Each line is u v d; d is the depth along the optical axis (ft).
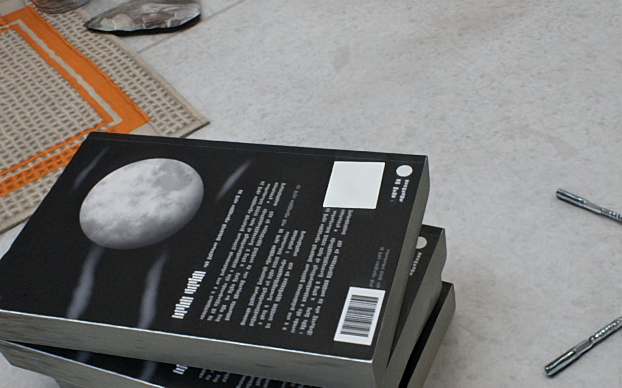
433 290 1.379
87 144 1.535
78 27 2.525
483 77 2.068
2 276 1.327
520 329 1.523
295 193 1.356
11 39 2.528
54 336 1.294
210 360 1.219
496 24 2.220
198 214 1.359
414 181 1.330
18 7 2.661
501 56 2.117
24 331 1.308
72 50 2.437
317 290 1.203
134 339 1.233
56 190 1.458
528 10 2.240
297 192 1.357
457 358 1.498
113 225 1.373
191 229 1.337
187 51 2.366
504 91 2.016
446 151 1.896
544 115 1.931
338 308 1.173
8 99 2.303
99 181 1.457
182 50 2.373
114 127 2.142
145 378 1.253
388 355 1.204
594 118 1.897
